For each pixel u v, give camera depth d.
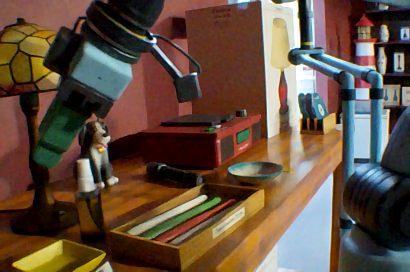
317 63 0.667
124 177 0.879
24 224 0.593
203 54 1.259
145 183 0.823
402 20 4.149
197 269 0.459
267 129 1.194
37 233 0.582
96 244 0.543
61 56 0.345
